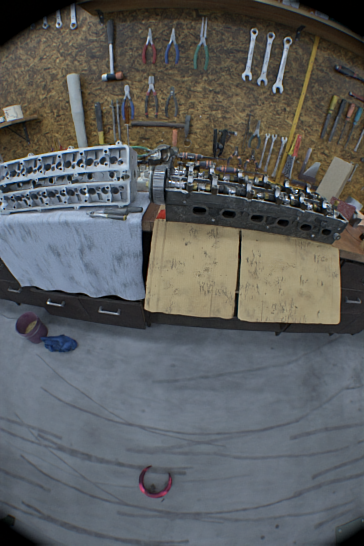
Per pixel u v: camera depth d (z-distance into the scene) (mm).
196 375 1115
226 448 831
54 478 612
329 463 722
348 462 704
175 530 526
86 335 1219
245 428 906
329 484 637
